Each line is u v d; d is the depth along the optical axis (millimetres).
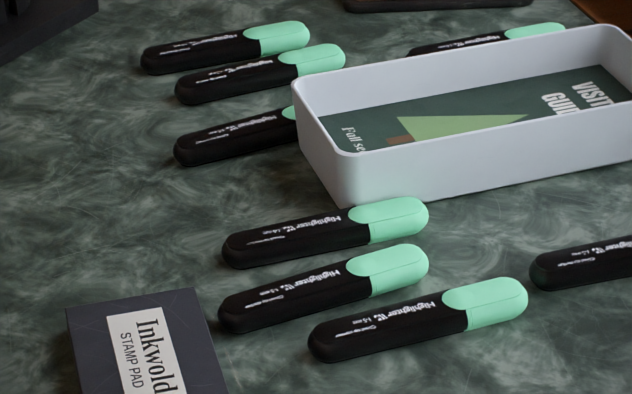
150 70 1041
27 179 934
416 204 874
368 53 1073
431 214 895
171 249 867
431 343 790
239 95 1022
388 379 766
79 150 963
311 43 1088
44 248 869
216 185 925
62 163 950
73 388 763
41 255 863
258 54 1063
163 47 1049
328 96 952
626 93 975
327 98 952
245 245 841
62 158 955
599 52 1006
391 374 769
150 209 903
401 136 931
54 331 803
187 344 767
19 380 769
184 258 859
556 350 784
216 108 1008
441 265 850
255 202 908
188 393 735
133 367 752
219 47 1052
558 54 996
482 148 888
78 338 773
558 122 896
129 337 773
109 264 855
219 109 1006
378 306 818
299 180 929
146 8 1141
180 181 930
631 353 781
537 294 826
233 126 954
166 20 1123
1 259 861
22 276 846
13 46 1066
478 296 797
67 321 786
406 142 925
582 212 895
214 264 854
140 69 1057
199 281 840
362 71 952
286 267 850
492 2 1130
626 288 830
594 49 1004
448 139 875
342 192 880
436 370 771
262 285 809
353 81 953
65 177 935
